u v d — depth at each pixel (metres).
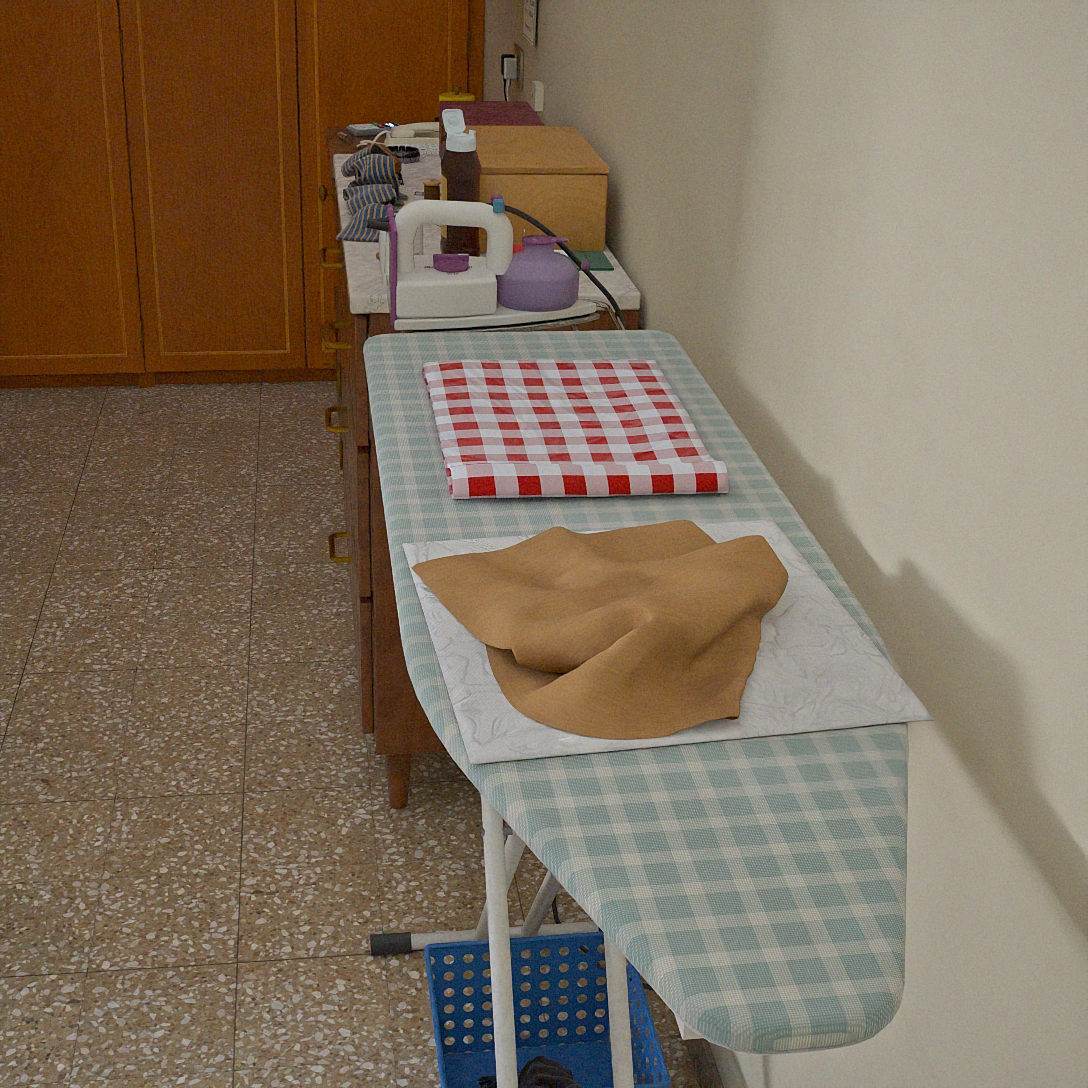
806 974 0.814
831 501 1.370
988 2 1.017
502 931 1.626
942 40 1.094
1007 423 1.016
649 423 1.488
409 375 1.621
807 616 1.170
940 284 1.116
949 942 1.138
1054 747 0.965
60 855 2.268
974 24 1.040
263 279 3.940
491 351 1.699
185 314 3.949
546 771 0.976
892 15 1.184
